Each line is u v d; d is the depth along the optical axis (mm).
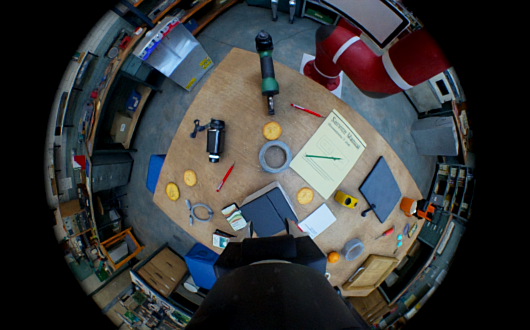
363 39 1019
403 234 446
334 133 469
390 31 91
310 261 79
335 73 441
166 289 846
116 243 1407
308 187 500
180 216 563
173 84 1338
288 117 487
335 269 516
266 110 492
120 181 1273
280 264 57
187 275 1566
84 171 667
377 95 251
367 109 1155
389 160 452
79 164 544
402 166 442
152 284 774
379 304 633
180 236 1485
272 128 488
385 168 440
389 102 1097
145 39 486
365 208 481
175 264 1283
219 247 556
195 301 1662
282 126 492
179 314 659
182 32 724
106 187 1002
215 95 505
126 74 691
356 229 492
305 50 1165
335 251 509
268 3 975
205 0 738
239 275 51
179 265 1312
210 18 1081
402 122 1091
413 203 383
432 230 574
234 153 515
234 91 497
